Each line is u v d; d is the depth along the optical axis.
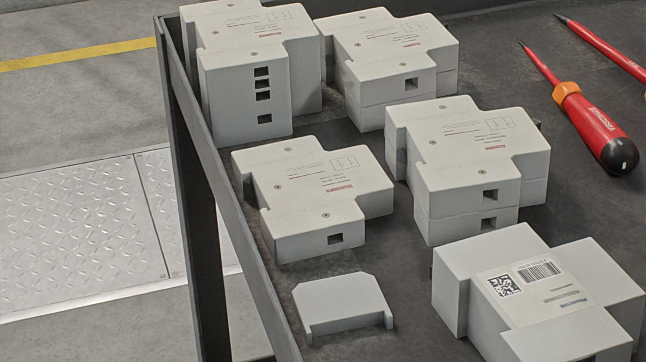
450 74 0.705
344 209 0.589
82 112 2.360
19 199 2.109
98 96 2.411
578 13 0.798
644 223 0.601
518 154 0.594
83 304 1.864
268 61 0.648
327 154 0.632
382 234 0.600
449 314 0.534
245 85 0.653
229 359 0.928
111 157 2.214
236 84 0.651
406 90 0.675
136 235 2.009
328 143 0.673
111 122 2.325
